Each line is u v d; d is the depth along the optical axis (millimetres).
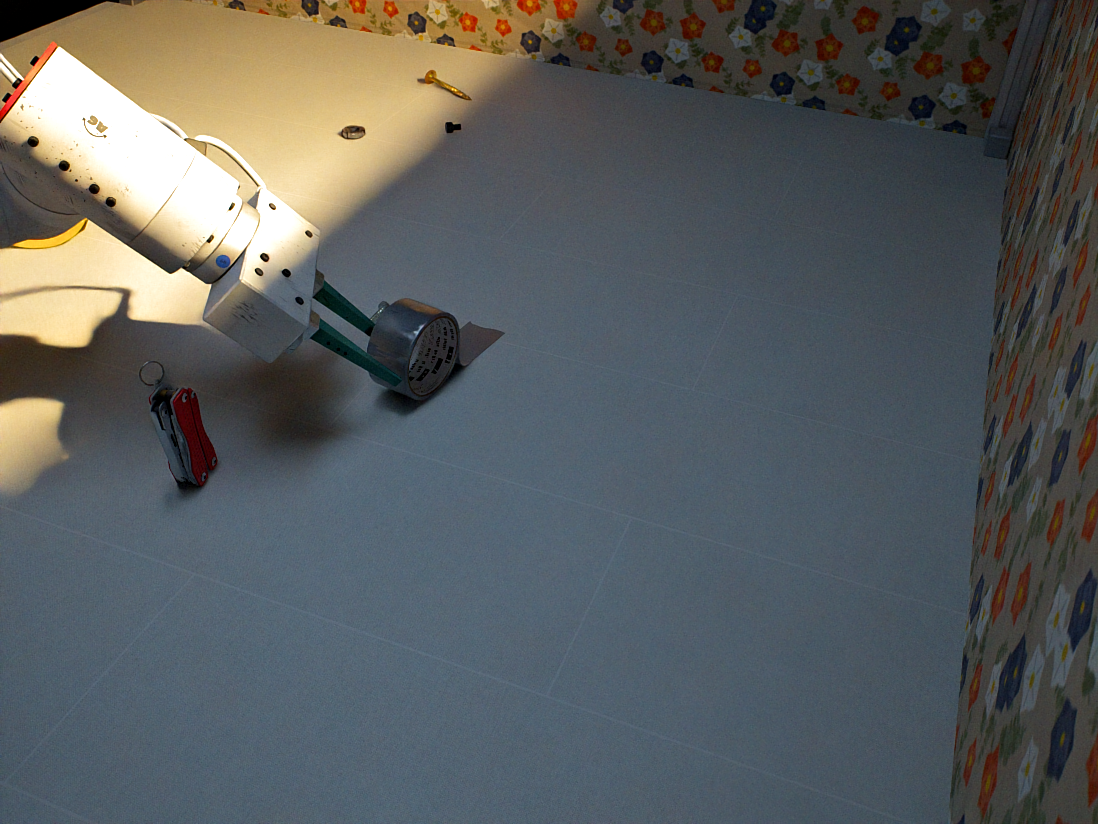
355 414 805
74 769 555
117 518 706
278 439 778
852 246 1050
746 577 683
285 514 715
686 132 1265
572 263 1002
